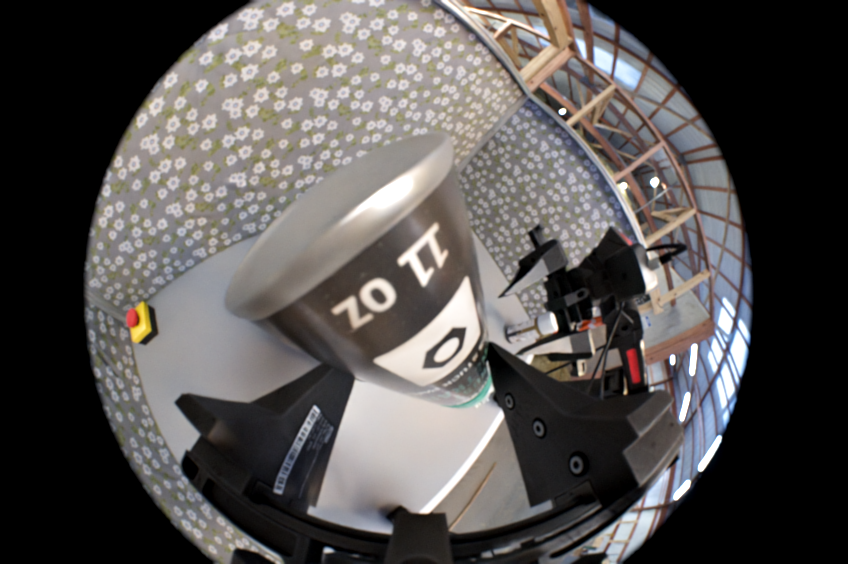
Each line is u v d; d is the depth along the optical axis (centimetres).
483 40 13.3
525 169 52.1
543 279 66.5
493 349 8.6
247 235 32.9
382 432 34.2
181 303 19.8
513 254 71.7
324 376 6.2
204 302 23.8
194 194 13.9
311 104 17.9
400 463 32.5
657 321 104.2
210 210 19.4
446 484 34.0
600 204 38.9
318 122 22.3
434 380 5.6
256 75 6.8
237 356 25.4
